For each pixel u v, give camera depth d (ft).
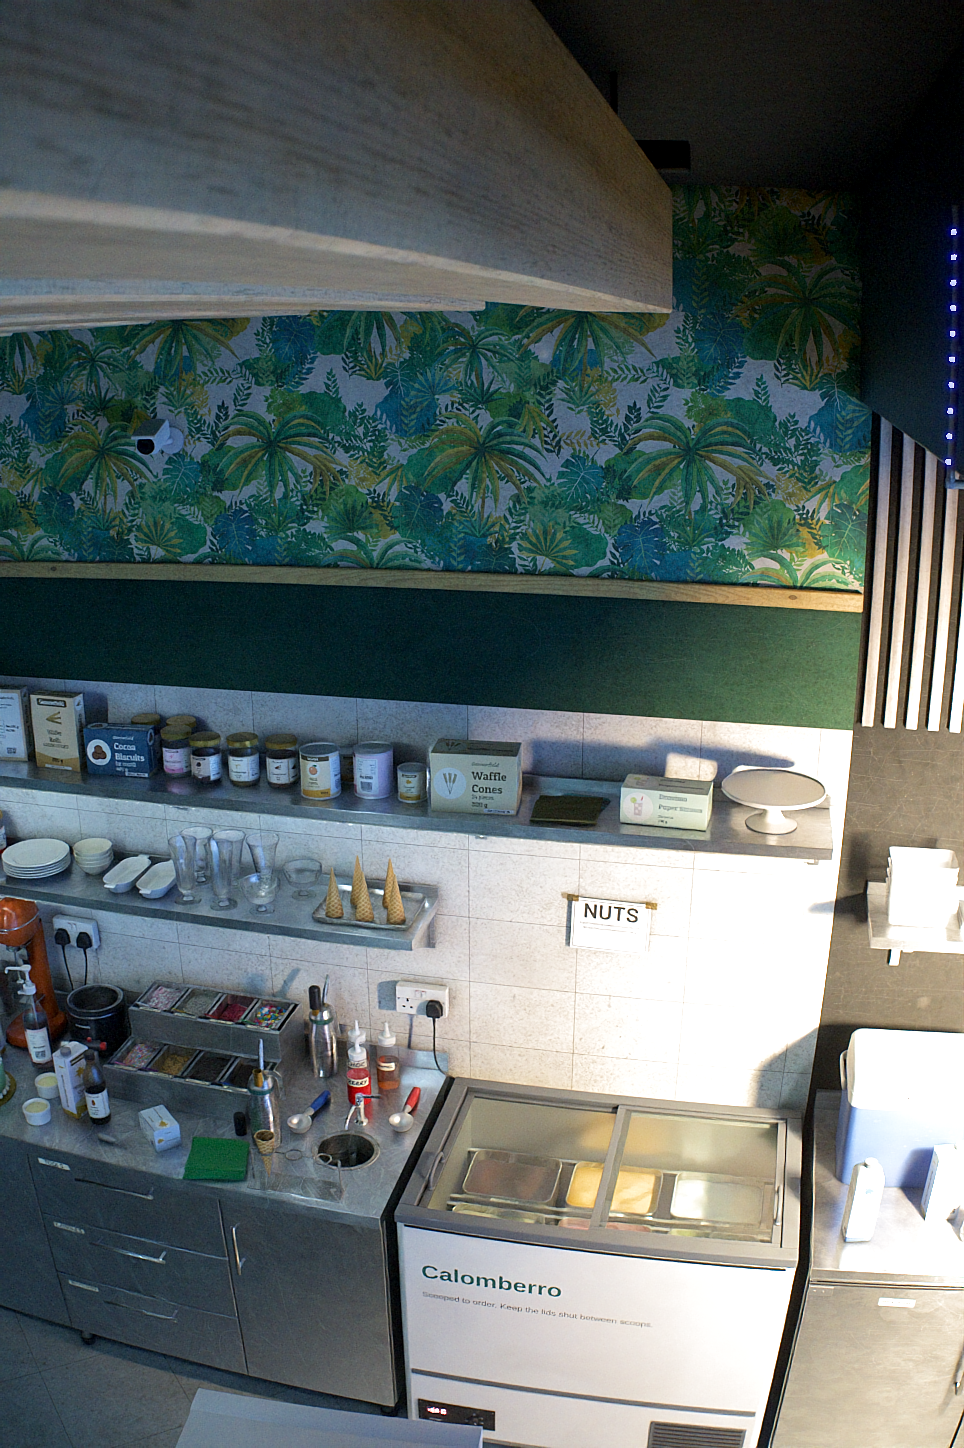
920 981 10.370
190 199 0.973
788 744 10.043
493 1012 11.428
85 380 10.517
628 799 9.753
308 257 1.455
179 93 0.925
